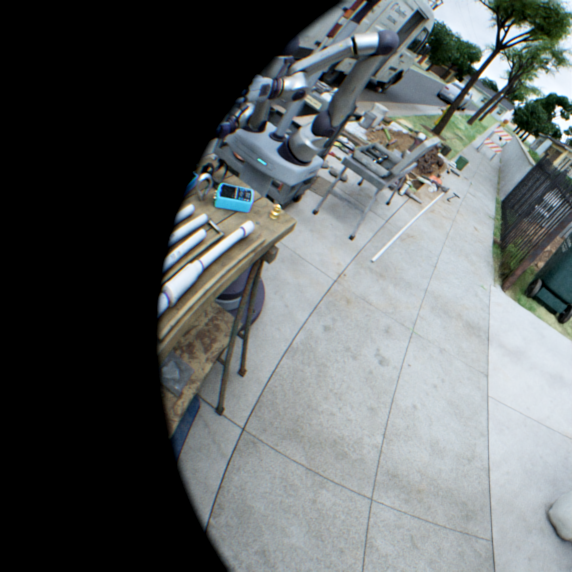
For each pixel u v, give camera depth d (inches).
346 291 76.51
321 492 42.13
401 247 110.36
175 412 21.24
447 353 92.19
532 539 67.48
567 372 138.97
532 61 512.17
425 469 61.68
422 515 53.77
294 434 44.58
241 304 29.81
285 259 64.81
